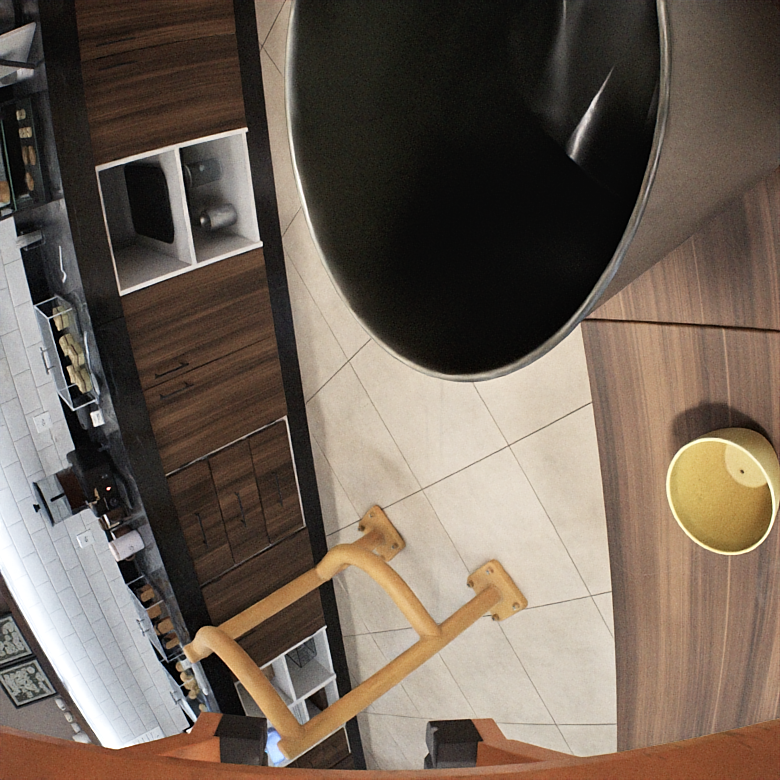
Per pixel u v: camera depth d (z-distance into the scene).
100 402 2.699
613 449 0.636
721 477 0.532
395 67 0.354
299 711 4.089
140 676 3.865
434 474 2.708
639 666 0.709
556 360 2.007
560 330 0.256
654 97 0.379
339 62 0.330
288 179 2.692
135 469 2.700
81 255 2.257
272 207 2.812
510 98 0.415
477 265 0.383
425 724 3.720
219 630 2.342
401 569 3.204
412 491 2.874
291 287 2.990
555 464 2.173
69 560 3.309
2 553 3.019
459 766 0.126
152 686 3.955
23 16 1.940
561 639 2.475
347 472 3.237
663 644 0.668
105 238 2.299
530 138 0.429
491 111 0.409
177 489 2.910
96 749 0.089
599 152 0.428
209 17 2.253
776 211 0.418
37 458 3.027
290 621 3.677
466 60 0.381
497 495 2.458
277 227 2.864
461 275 0.378
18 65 1.946
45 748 0.084
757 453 0.444
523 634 2.653
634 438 0.610
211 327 2.769
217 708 3.529
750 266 0.454
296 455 3.367
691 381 0.539
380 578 2.527
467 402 2.393
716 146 0.239
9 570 3.070
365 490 3.172
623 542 0.667
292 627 3.704
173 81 2.272
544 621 2.516
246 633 3.478
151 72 2.199
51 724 3.489
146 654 3.848
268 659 3.660
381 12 0.324
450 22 0.356
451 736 0.130
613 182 0.434
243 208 2.776
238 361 2.915
